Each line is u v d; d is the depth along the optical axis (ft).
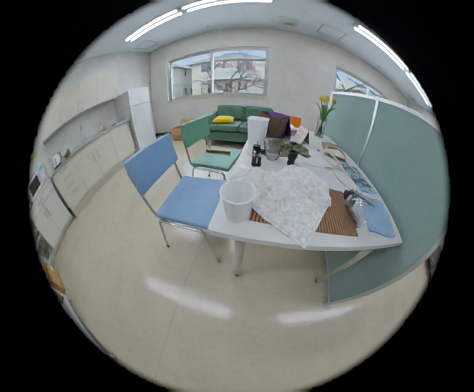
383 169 1.254
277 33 3.486
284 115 2.392
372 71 2.524
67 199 2.179
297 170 1.357
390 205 1.050
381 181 1.310
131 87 5.316
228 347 1.247
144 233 3.161
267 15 1.814
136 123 5.937
